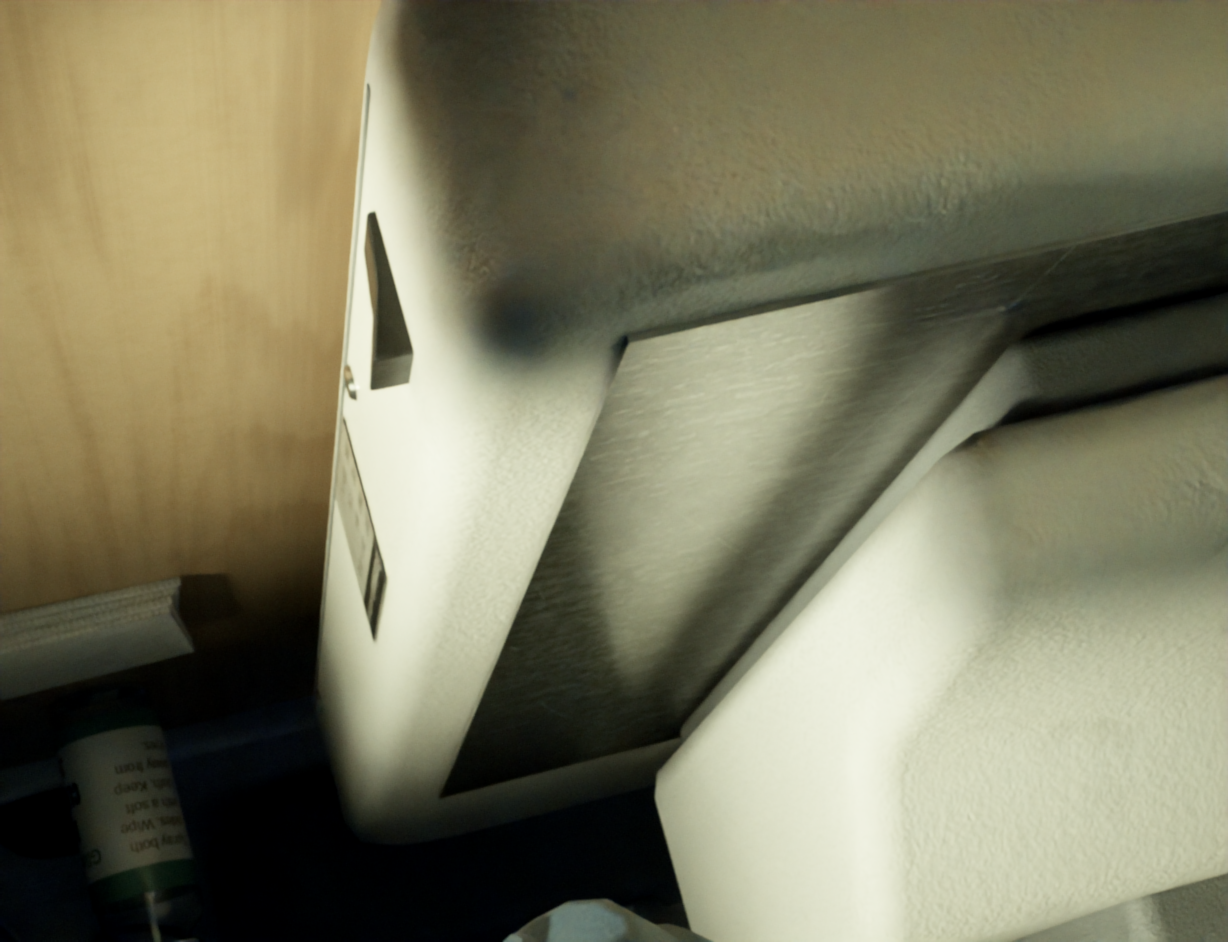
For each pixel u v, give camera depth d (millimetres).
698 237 276
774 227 277
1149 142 287
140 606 588
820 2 282
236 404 478
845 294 297
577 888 913
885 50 282
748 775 472
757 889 488
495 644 451
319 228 402
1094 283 322
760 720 452
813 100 279
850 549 424
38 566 550
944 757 401
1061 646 360
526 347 289
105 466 493
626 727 589
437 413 321
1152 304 341
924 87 282
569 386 305
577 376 302
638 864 919
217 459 509
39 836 825
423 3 287
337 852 901
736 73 278
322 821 902
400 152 296
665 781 555
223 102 348
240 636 670
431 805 634
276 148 367
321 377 476
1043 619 343
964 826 411
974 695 373
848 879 419
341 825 903
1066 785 413
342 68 347
